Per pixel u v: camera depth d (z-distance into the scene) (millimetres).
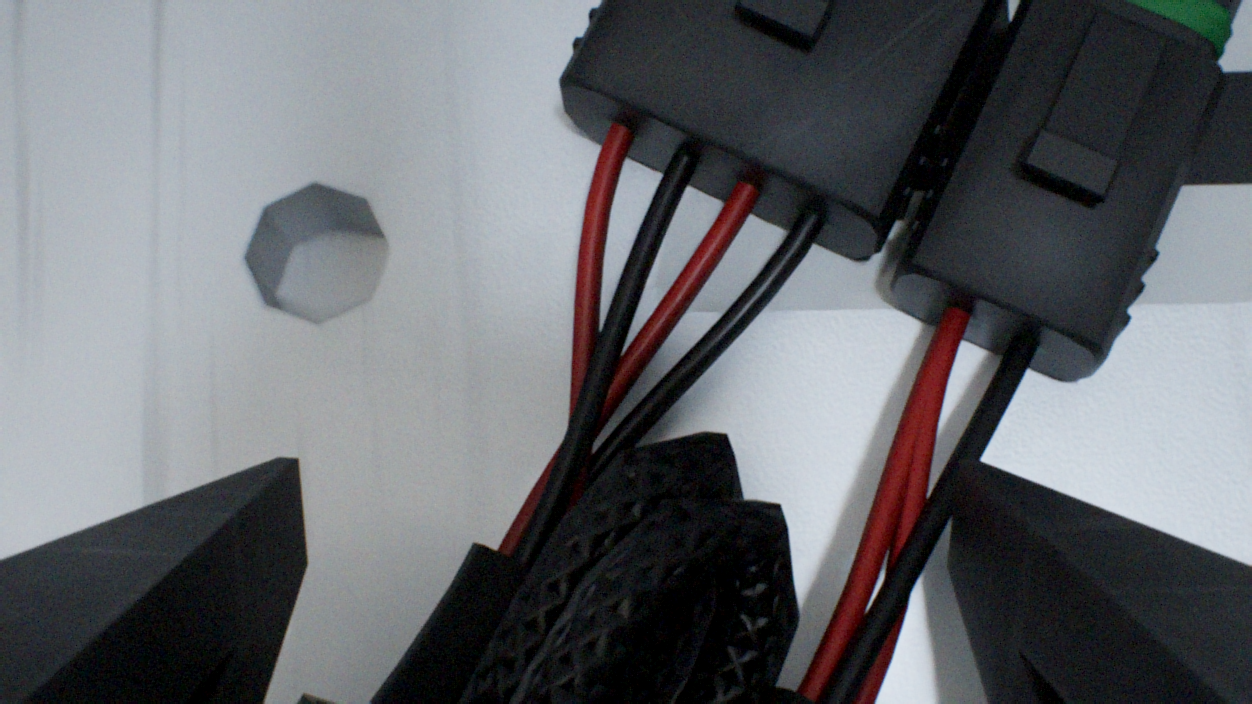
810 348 164
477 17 173
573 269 166
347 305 179
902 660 157
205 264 168
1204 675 98
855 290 165
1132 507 159
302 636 160
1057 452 160
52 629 104
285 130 171
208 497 131
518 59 172
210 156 171
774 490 161
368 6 174
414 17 173
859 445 161
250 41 173
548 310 166
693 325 165
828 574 159
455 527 161
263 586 136
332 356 166
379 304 167
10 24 175
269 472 138
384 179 169
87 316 168
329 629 160
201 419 165
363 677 158
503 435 163
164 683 115
